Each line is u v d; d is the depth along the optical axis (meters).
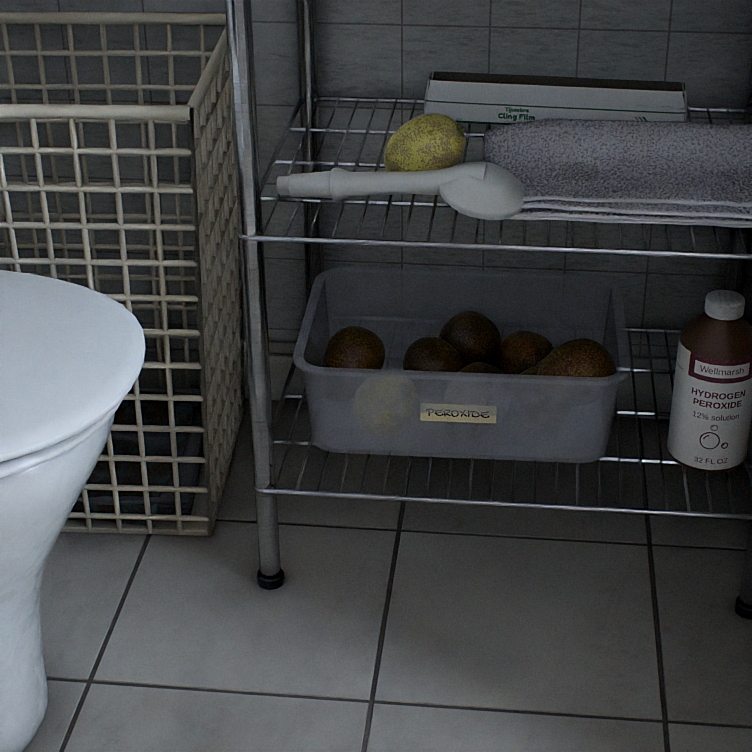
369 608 1.663
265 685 1.553
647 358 1.974
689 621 1.637
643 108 1.696
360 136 1.865
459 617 1.647
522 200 1.494
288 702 1.530
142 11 1.813
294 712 1.517
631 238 1.894
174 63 1.843
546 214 1.487
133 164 1.919
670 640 1.609
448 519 1.811
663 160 1.565
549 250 1.440
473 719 1.506
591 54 1.778
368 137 1.864
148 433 1.912
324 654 1.595
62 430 1.186
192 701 1.533
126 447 1.855
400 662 1.583
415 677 1.562
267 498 1.634
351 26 1.794
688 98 1.792
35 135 1.514
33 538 1.278
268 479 1.621
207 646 1.609
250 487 1.876
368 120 1.853
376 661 1.587
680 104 1.689
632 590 1.686
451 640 1.613
